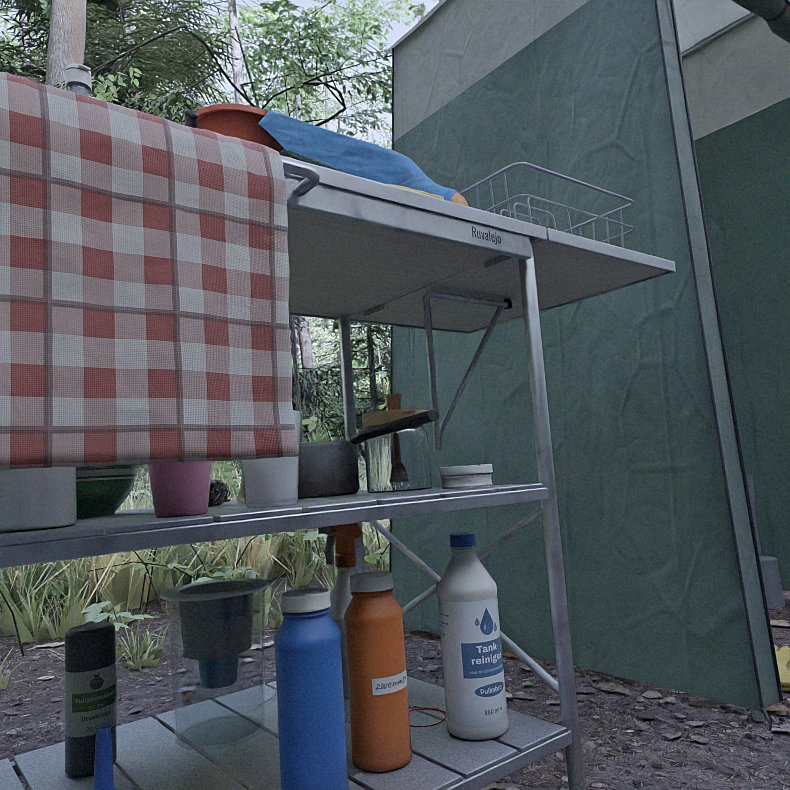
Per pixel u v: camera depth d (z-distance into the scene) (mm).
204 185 549
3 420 438
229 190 564
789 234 2032
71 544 524
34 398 452
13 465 439
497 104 1764
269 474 857
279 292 583
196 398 516
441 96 1942
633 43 1431
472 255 989
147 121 535
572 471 1511
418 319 1382
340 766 683
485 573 865
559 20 1601
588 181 1512
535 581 1565
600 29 1503
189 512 639
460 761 770
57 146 482
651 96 1391
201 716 981
